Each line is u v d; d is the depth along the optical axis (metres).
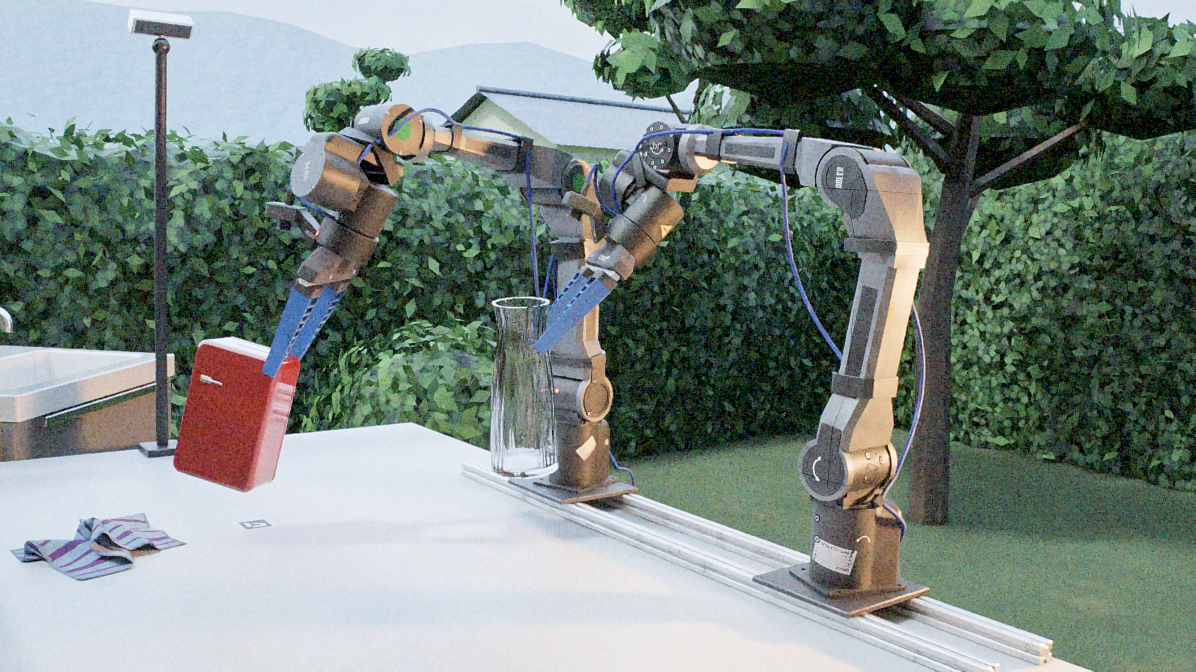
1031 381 5.448
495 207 4.620
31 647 0.917
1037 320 5.339
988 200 5.582
